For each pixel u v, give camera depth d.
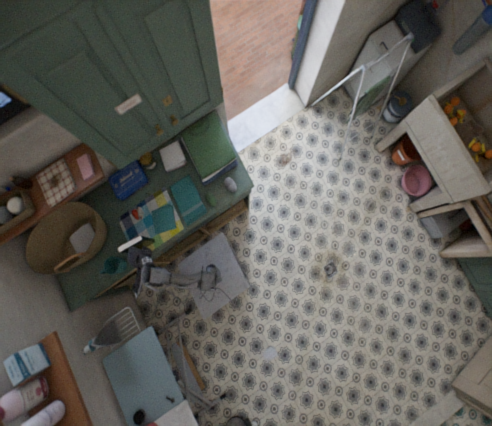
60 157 1.265
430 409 2.341
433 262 2.503
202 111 1.165
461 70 2.045
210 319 2.436
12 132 1.029
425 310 2.448
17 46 0.559
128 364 1.556
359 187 2.592
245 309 2.448
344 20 1.756
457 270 2.494
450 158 1.852
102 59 0.688
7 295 1.238
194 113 1.141
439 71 2.207
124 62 0.734
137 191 1.664
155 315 2.440
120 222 1.638
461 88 2.060
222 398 2.325
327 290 2.470
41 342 1.112
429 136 1.932
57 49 0.604
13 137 1.036
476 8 1.775
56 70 0.644
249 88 2.719
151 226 1.635
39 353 1.073
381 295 2.465
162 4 0.669
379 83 1.977
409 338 2.417
